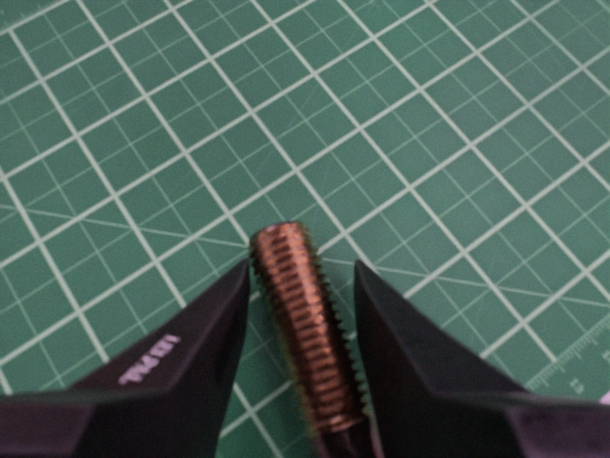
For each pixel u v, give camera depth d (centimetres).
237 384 12.3
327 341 10.9
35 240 13.5
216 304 9.8
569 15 16.0
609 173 14.2
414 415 7.9
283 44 15.6
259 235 11.8
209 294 10.3
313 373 10.6
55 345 12.6
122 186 14.0
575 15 16.0
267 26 15.8
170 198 13.9
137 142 14.5
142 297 13.0
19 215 13.7
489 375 7.6
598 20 16.0
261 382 12.4
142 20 15.9
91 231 13.6
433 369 7.7
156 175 14.1
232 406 12.2
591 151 14.5
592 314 13.0
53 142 14.5
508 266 13.4
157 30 15.8
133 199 13.9
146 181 14.1
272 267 11.4
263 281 11.8
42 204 13.8
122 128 14.6
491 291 13.1
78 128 14.6
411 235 13.6
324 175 14.2
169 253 13.4
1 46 15.5
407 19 15.9
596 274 13.3
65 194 13.9
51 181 14.1
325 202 13.9
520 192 14.0
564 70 15.4
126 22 15.8
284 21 15.9
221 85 15.1
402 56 15.5
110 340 12.7
